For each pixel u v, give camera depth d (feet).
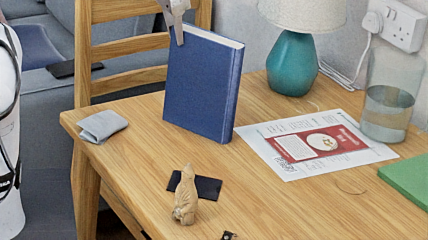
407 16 6.367
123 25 8.507
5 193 5.149
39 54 8.447
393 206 5.550
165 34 7.702
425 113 6.512
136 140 6.012
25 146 7.655
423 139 6.339
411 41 6.372
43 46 8.645
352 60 7.131
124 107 6.413
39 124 7.638
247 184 5.635
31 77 7.657
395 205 5.561
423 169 5.885
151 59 8.168
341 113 6.587
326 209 5.459
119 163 5.738
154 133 6.114
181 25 5.854
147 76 7.762
